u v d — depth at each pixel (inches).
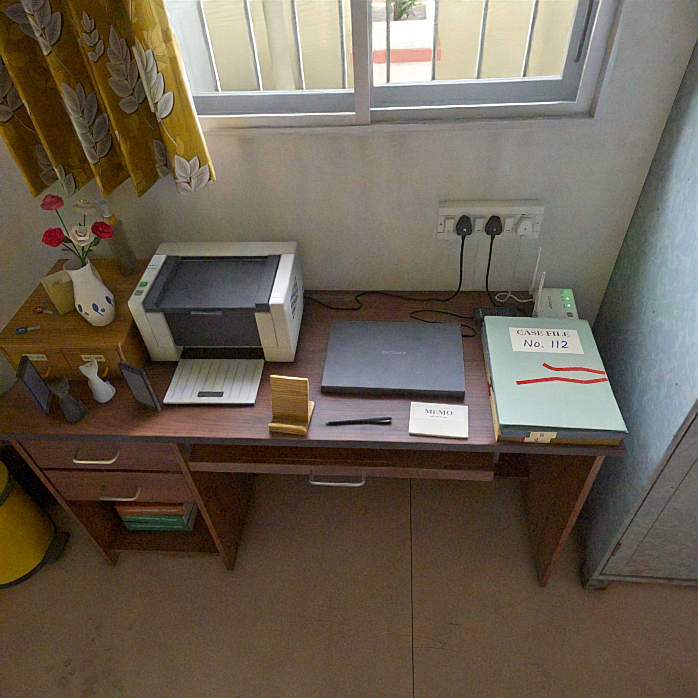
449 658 60.63
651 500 50.48
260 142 49.97
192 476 54.53
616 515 55.12
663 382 45.72
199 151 44.98
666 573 59.92
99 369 51.68
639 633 61.65
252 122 48.44
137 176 45.40
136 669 61.61
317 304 59.41
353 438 46.26
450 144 48.85
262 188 53.15
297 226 55.83
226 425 48.00
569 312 54.51
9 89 43.38
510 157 49.30
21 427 49.12
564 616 63.17
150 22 37.96
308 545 70.67
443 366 50.43
